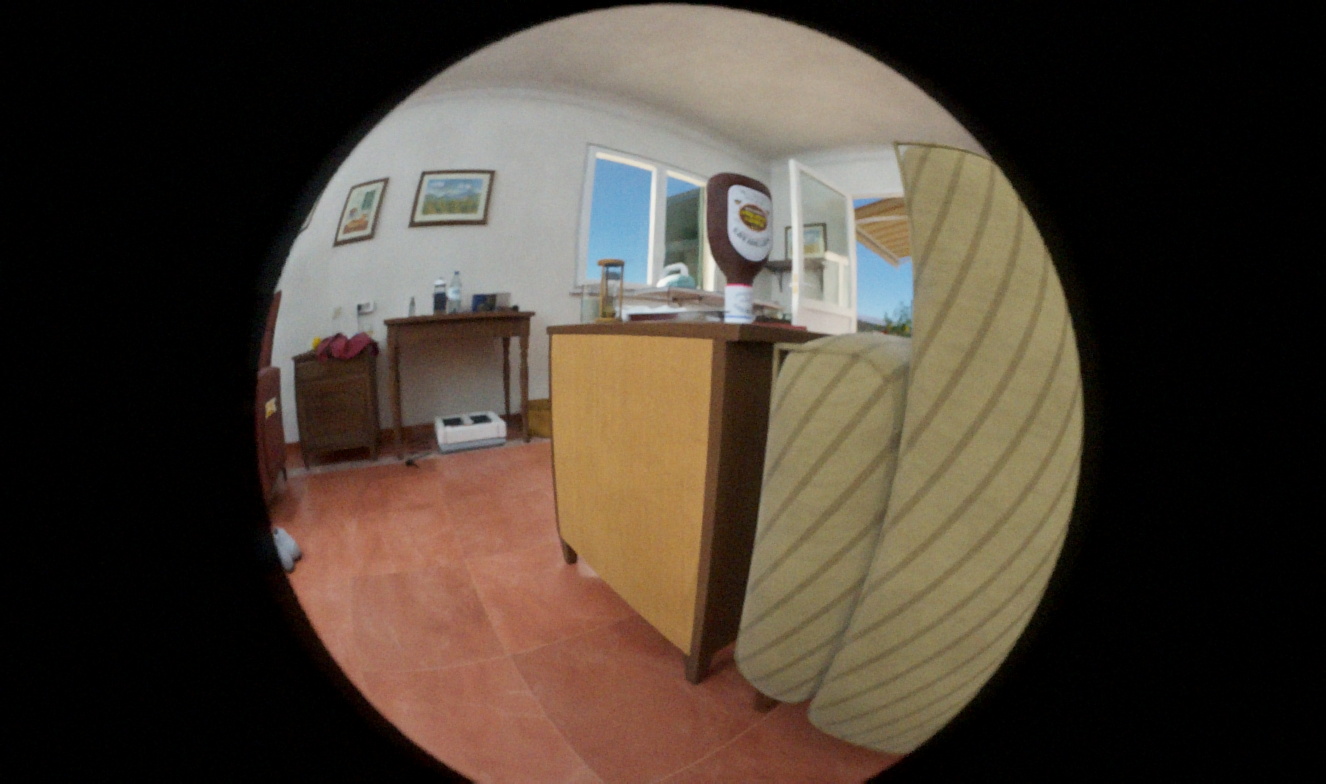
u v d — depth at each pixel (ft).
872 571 1.032
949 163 0.603
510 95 5.755
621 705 1.709
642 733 1.497
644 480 1.982
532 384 8.218
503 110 5.885
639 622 2.507
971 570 0.710
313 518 2.798
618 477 2.194
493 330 5.983
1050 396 0.502
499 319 6.005
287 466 3.853
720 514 1.614
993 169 0.438
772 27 3.125
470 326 5.708
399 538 3.086
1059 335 0.435
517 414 8.083
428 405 6.795
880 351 1.048
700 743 1.424
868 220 10.600
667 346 1.719
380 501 3.765
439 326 5.358
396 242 5.522
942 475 0.816
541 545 3.462
